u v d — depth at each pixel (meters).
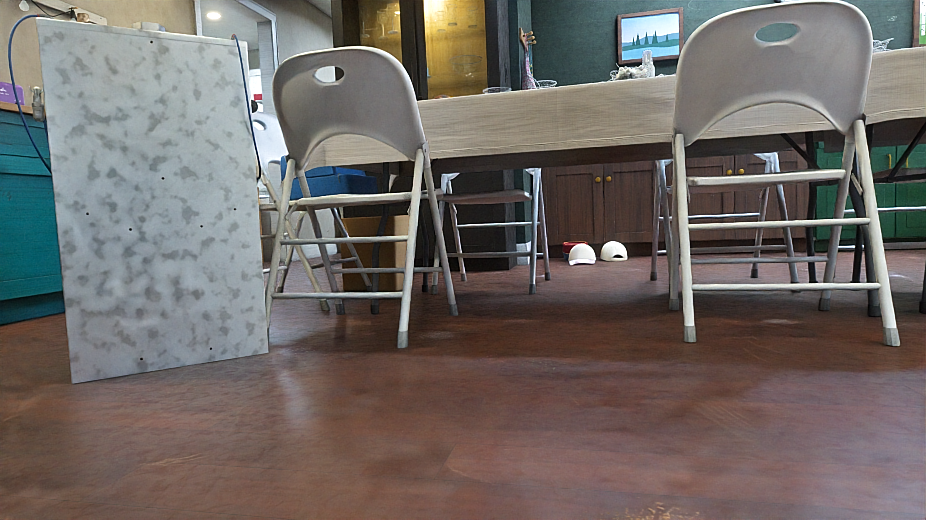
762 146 2.396
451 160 2.757
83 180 1.377
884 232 3.747
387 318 2.078
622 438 0.912
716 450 0.854
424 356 1.496
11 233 2.332
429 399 1.146
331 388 1.250
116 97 1.405
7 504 0.787
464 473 0.814
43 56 1.329
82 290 1.385
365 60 1.680
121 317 1.429
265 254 5.322
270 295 1.778
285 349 1.650
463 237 3.576
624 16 4.395
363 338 1.752
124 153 1.418
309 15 5.680
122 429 1.056
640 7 4.388
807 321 1.720
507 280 3.062
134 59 1.421
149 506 0.761
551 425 0.980
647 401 1.079
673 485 0.754
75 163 1.368
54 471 0.886
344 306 2.407
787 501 0.703
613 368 1.308
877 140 2.299
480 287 2.825
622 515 0.686
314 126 1.810
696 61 1.589
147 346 1.461
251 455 0.910
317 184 2.362
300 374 1.375
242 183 1.562
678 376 1.227
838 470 0.777
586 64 4.512
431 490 0.768
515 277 3.185
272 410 1.122
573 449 0.879
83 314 1.388
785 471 0.780
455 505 0.726
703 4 4.287
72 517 0.742
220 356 1.551
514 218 3.867
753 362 1.309
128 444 0.981
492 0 3.410
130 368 1.444
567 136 1.864
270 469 0.856
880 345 1.412
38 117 1.438
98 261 1.399
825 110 1.569
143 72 1.432
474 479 0.794
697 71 1.598
